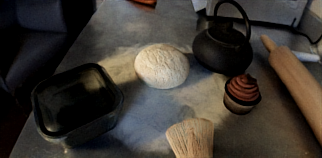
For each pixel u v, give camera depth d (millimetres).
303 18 579
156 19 565
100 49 428
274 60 375
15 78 1069
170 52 347
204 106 313
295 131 276
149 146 253
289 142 260
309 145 254
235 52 345
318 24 507
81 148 242
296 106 319
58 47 1388
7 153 1025
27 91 1479
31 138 243
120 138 260
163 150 250
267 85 362
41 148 233
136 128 274
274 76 386
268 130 278
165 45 367
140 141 258
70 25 2461
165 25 536
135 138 261
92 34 481
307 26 562
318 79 388
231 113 304
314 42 508
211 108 310
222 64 349
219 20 591
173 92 335
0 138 1099
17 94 1440
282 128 281
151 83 327
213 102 321
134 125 278
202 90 342
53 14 1296
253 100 276
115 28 510
